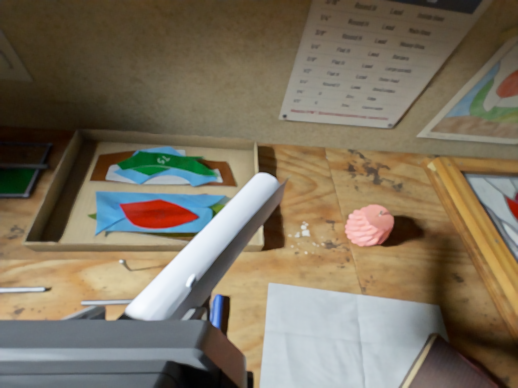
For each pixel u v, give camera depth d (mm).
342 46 414
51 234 411
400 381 372
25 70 421
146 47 404
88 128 500
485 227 508
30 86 450
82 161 494
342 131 584
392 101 513
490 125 587
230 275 420
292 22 384
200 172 502
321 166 584
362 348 389
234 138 544
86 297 356
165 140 535
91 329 94
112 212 433
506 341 428
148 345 84
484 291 473
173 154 516
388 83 477
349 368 372
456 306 449
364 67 447
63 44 393
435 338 394
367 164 610
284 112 523
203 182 497
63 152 503
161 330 94
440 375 365
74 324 98
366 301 429
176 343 85
